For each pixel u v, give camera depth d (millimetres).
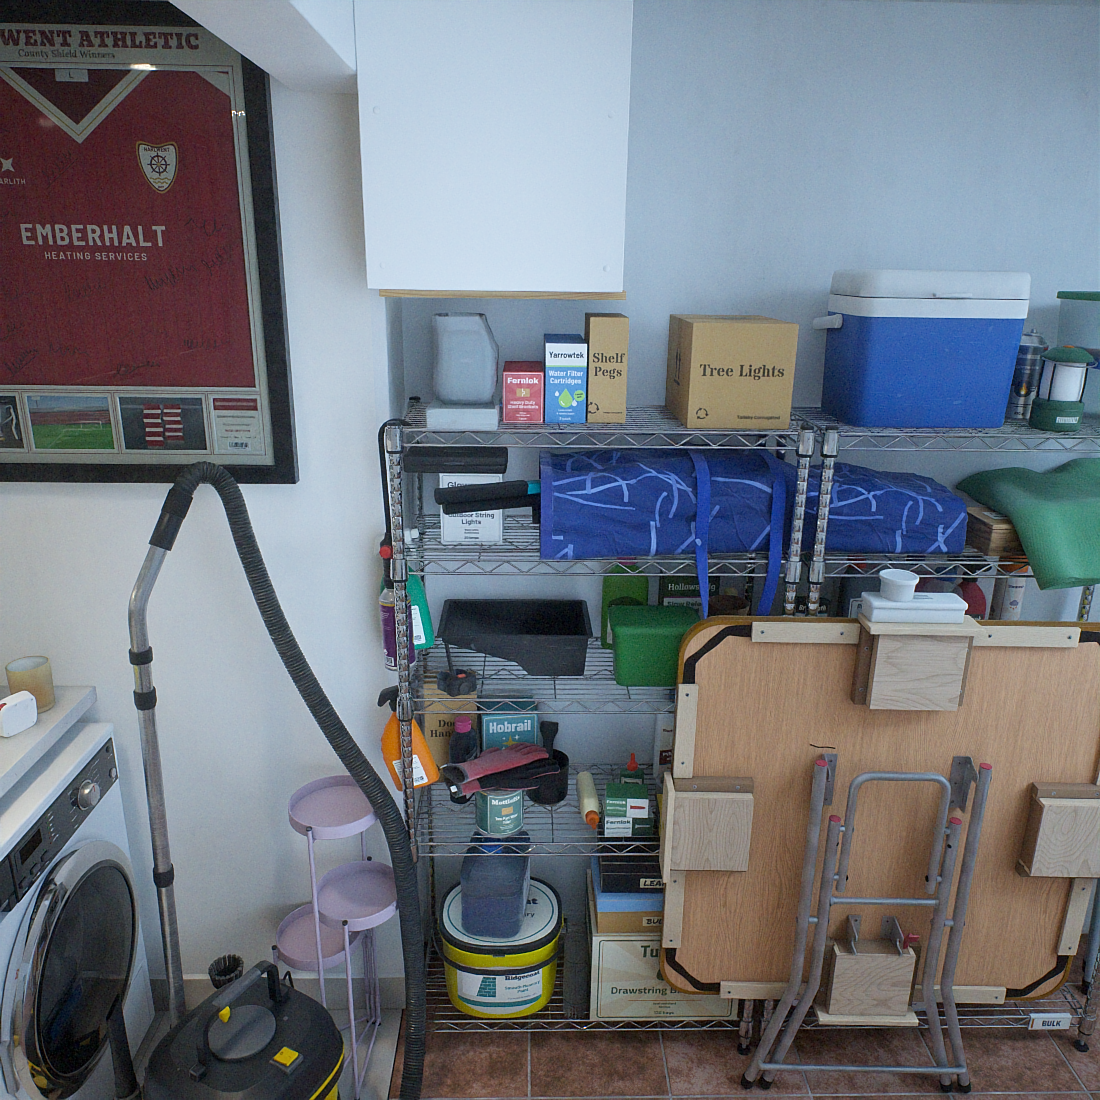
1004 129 1899
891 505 1767
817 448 2102
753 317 1847
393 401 1869
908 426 1758
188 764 2048
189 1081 1700
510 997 2092
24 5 1544
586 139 1486
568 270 1549
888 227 1954
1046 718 1826
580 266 1548
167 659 1967
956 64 1858
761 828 1912
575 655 1943
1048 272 1991
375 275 1544
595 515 1705
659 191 1920
